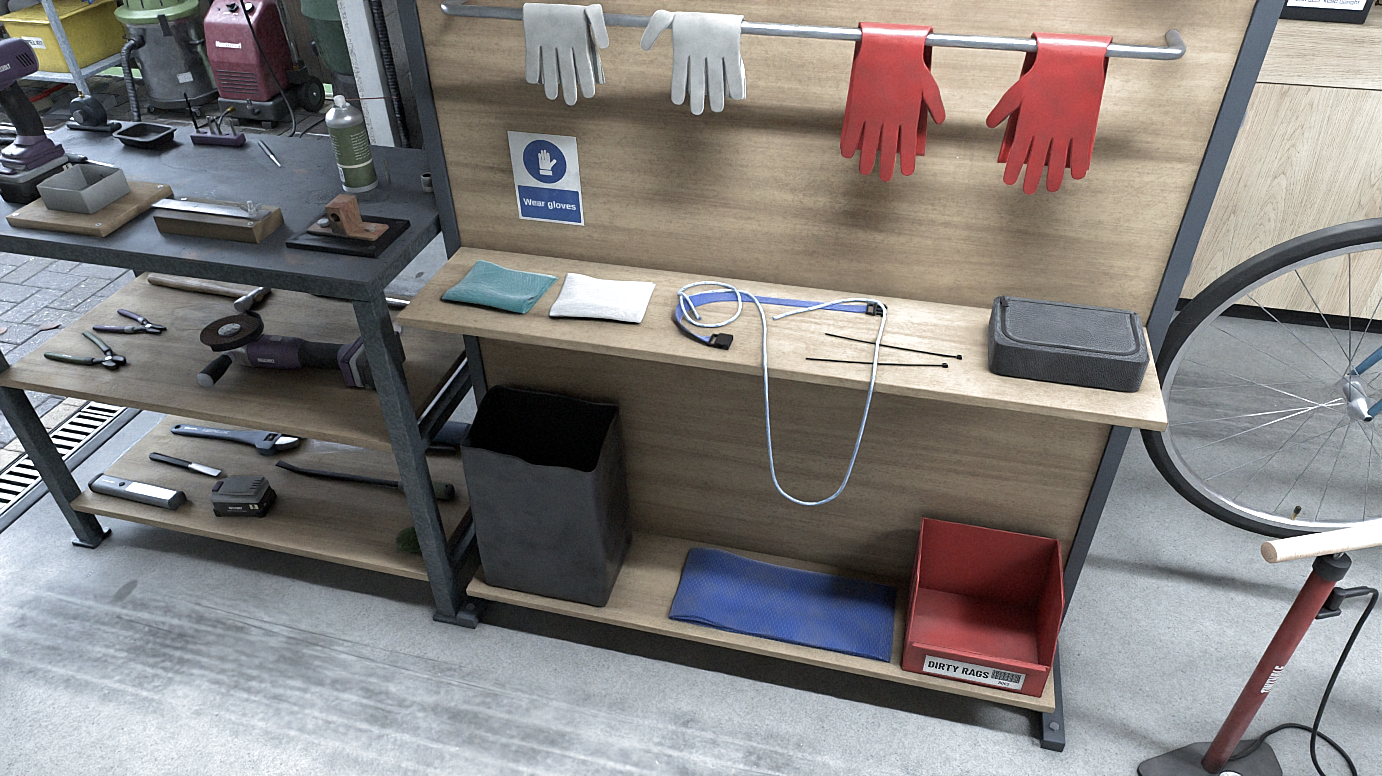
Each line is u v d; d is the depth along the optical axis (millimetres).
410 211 1672
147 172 1823
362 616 2021
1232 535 2174
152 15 4100
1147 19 1196
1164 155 1291
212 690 1877
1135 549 2144
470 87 1495
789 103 1380
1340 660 1535
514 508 1752
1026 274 1447
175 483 2163
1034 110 1207
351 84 3942
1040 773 1710
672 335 1450
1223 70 1209
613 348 1431
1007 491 1711
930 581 1873
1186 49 1206
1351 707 1810
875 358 1382
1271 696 1831
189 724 1816
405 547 1957
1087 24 1217
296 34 4462
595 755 1752
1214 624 1972
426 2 1428
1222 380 2649
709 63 1279
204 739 1790
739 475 1857
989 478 1704
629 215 1563
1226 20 1175
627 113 1454
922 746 1757
